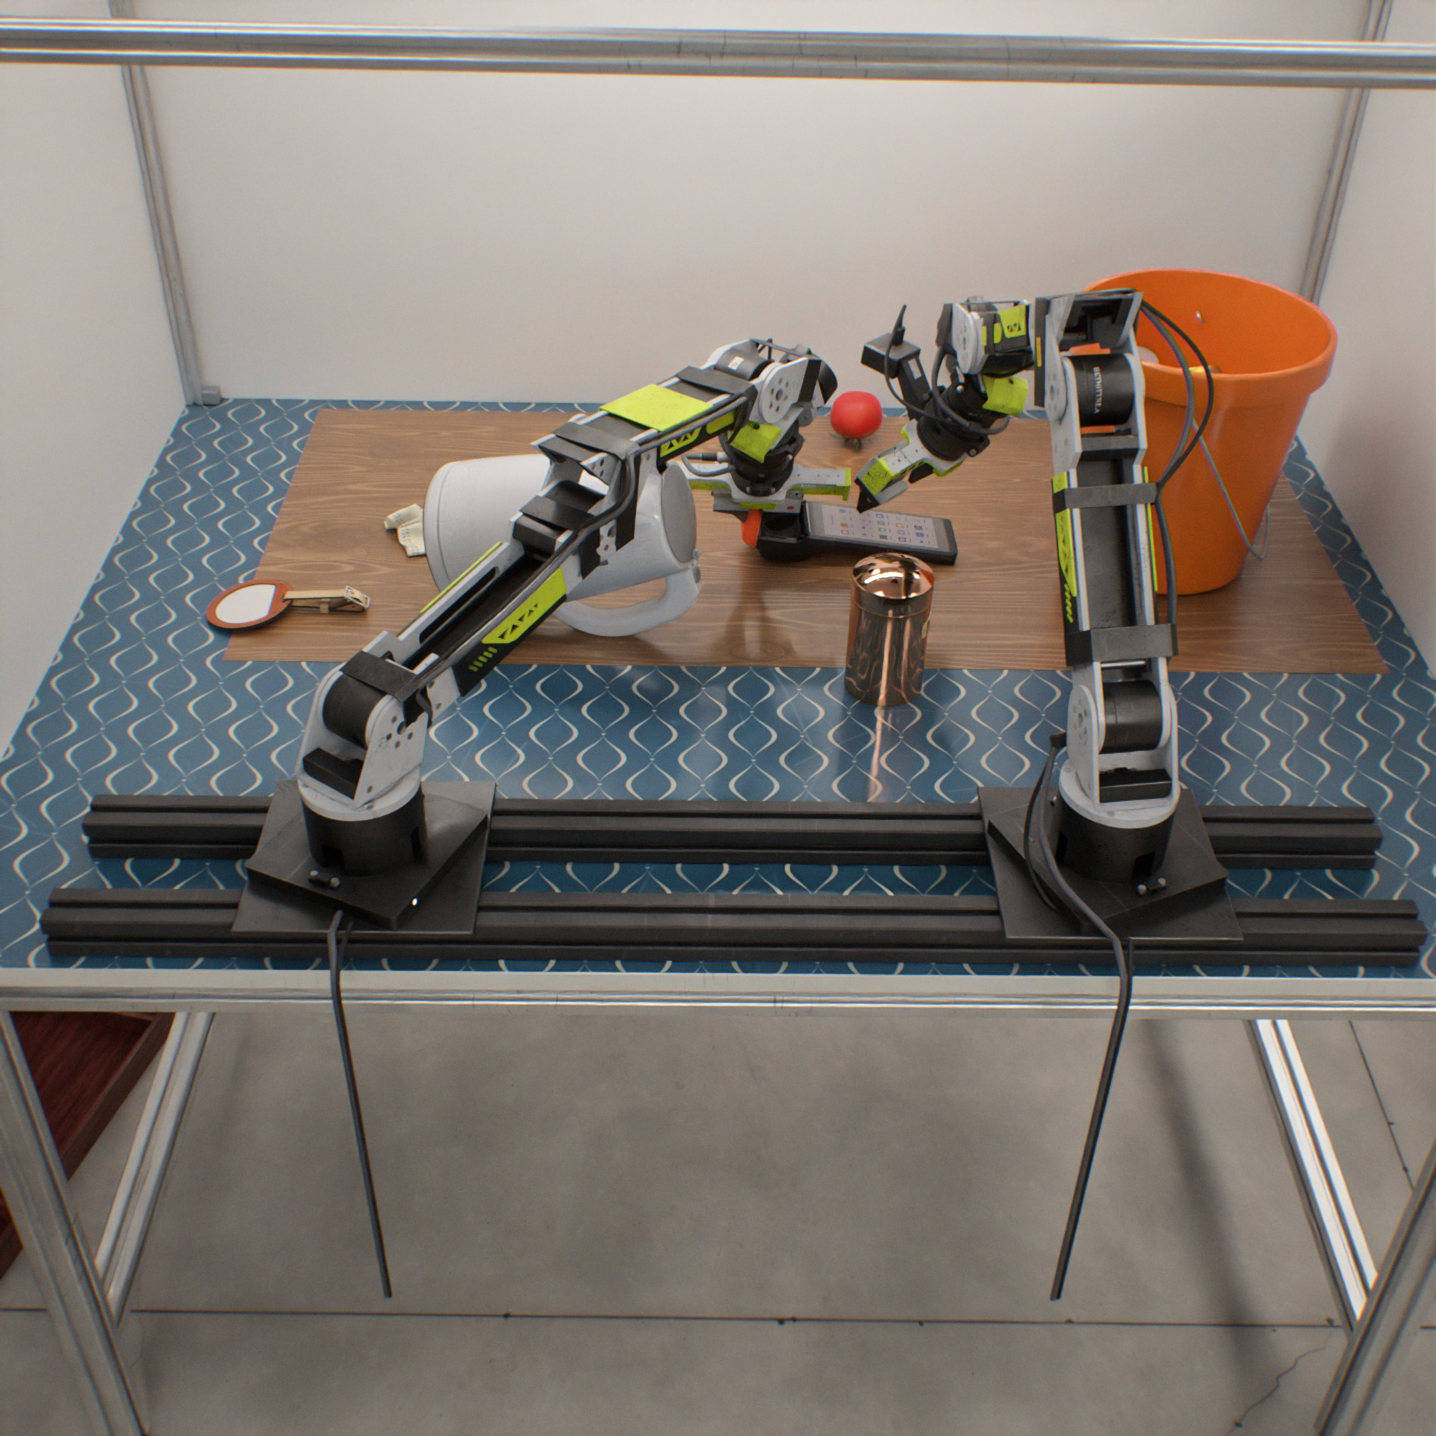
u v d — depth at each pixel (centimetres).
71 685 166.7
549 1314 201.1
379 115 193.2
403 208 199.8
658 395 153.1
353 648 172.5
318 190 198.4
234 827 145.2
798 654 173.3
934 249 203.6
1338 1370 182.4
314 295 206.3
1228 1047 236.2
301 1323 199.5
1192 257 204.5
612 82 191.3
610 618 173.4
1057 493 137.0
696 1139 221.8
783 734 163.0
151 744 159.7
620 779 157.2
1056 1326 201.3
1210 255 204.4
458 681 137.3
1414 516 177.6
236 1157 217.9
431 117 193.4
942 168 197.6
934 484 201.2
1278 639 177.3
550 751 160.2
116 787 154.8
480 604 144.8
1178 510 175.1
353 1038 234.1
